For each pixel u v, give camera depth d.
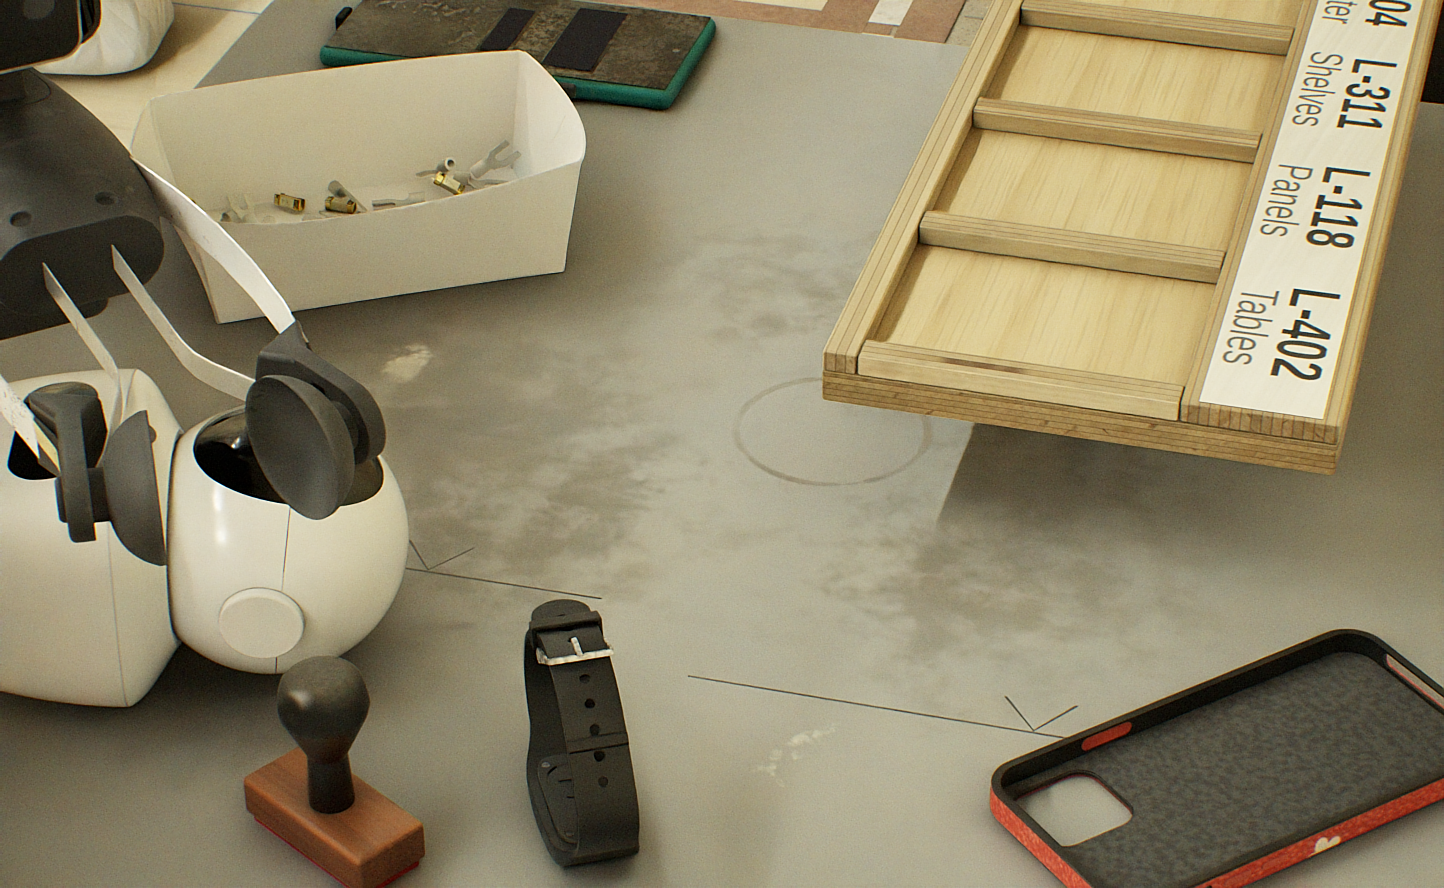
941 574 1.107
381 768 1.024
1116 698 1.051
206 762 1.027
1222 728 1.034
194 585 1.016
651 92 1.380
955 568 1.110
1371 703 1.044
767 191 1.327
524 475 1.159
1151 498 1.144
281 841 0.996
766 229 1.301
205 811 1.007
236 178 1.314
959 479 1.155
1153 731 1.033
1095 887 0.959
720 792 1.013
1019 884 0.977
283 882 0.980
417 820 0.976
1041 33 1.308
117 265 0.935
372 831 0.972
